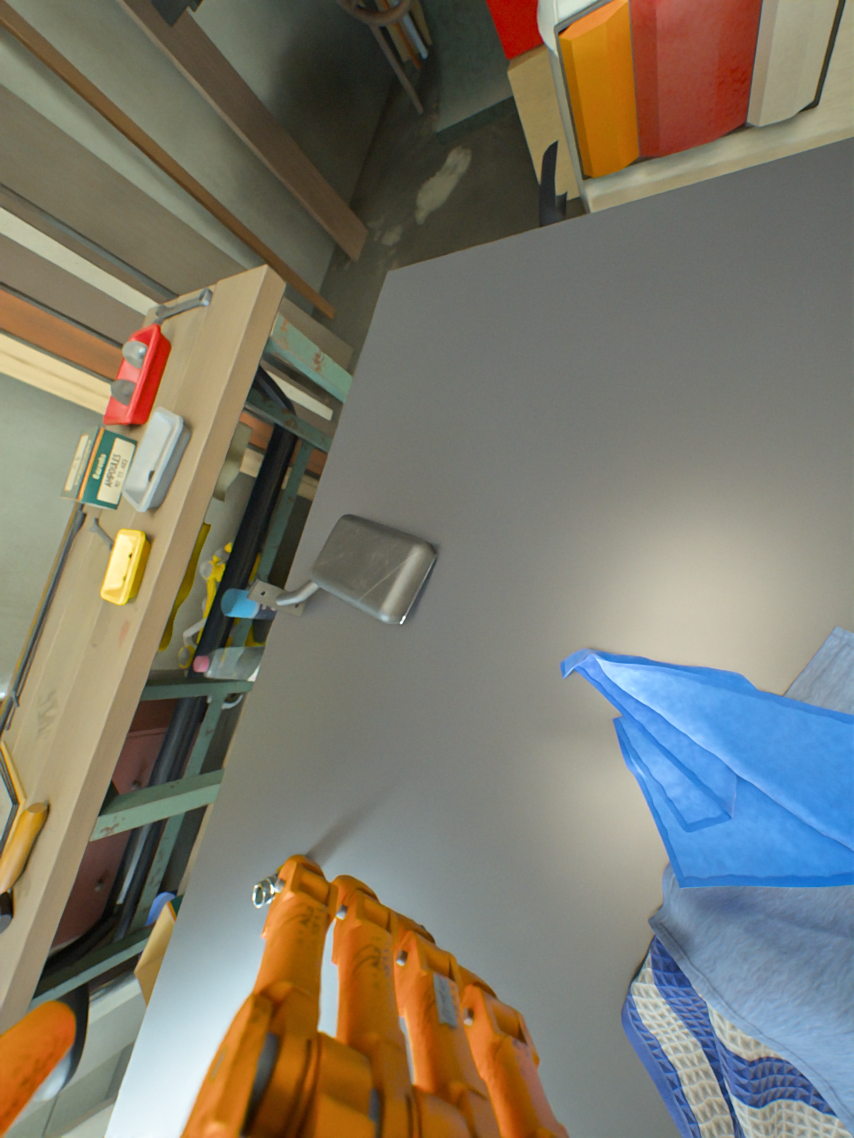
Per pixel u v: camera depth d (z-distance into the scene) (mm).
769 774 204
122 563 550
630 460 292
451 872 301
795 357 250
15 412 1250
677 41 437
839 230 251
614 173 604
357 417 472
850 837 185
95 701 526
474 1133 69
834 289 247
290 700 435
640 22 440
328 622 428
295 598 404
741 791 220
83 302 1069
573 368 332
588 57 472
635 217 329
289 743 423
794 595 227
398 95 1907
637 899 238
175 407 583
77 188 1092
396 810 337
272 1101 58
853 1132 165
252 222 1635
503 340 377
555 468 322
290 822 399
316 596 447
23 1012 515
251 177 1592
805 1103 180
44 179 1052
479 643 327
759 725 212
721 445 262
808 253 258
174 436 506
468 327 405
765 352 259
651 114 507
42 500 1350
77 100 1190
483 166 1484
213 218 1527
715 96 469
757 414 255
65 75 1087
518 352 365
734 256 282
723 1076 202
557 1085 241
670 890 224
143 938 1057
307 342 586
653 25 433
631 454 292
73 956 1041
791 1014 167
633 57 471
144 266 1210
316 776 393
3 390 1218
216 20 1391
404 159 1772
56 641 654
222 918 424
